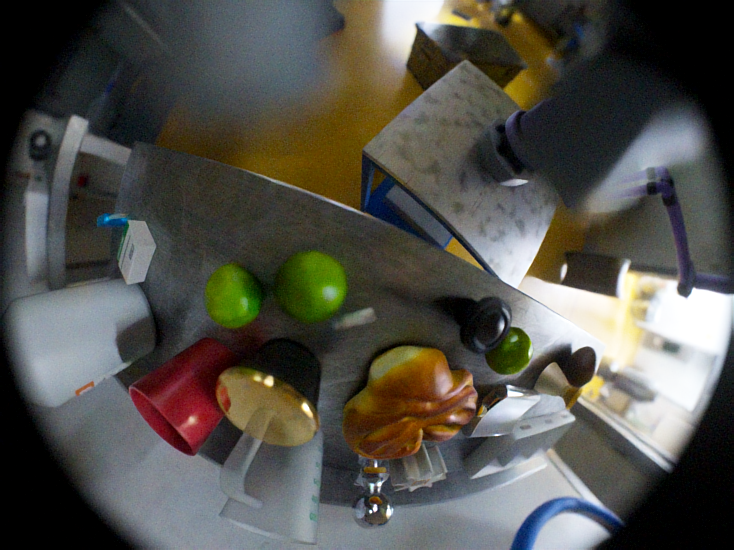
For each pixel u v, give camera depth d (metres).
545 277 1.009
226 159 0.856
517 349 0.111
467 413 0.121
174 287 0.137
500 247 0.308
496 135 0.242
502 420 0.147
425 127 0.282
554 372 0.153
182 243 0.133
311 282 0.091
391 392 0.113
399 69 0.835
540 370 0.166
